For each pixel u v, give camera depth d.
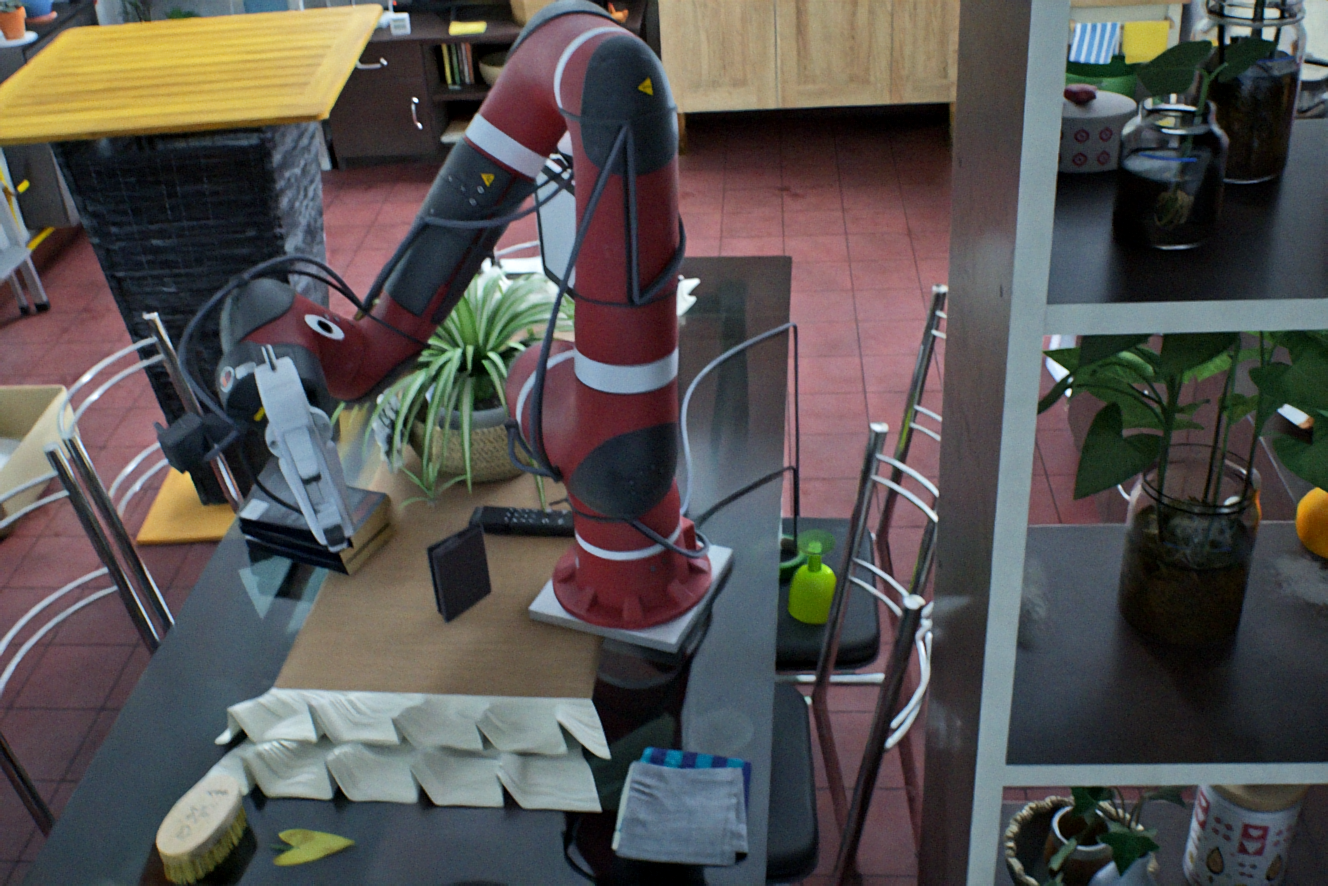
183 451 1.368
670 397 1.487
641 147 1.350
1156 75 1.036
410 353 1.545
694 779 1.589
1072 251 1.131
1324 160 1.256
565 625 1.845
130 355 4.230
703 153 5.312
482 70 5.267
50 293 4.647
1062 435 3.532
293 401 1.270
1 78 4.468
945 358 1.490
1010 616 1.207
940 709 1.598
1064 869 1.516
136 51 3.198
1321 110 2.504
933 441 3.547
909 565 3.132
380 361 1.531
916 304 4.175
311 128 3.309
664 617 1.809
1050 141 0.992
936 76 5.048
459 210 1.492
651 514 1.777
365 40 3.166
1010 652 1.227
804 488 3.411
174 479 3.593
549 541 2.011
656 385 1.462
